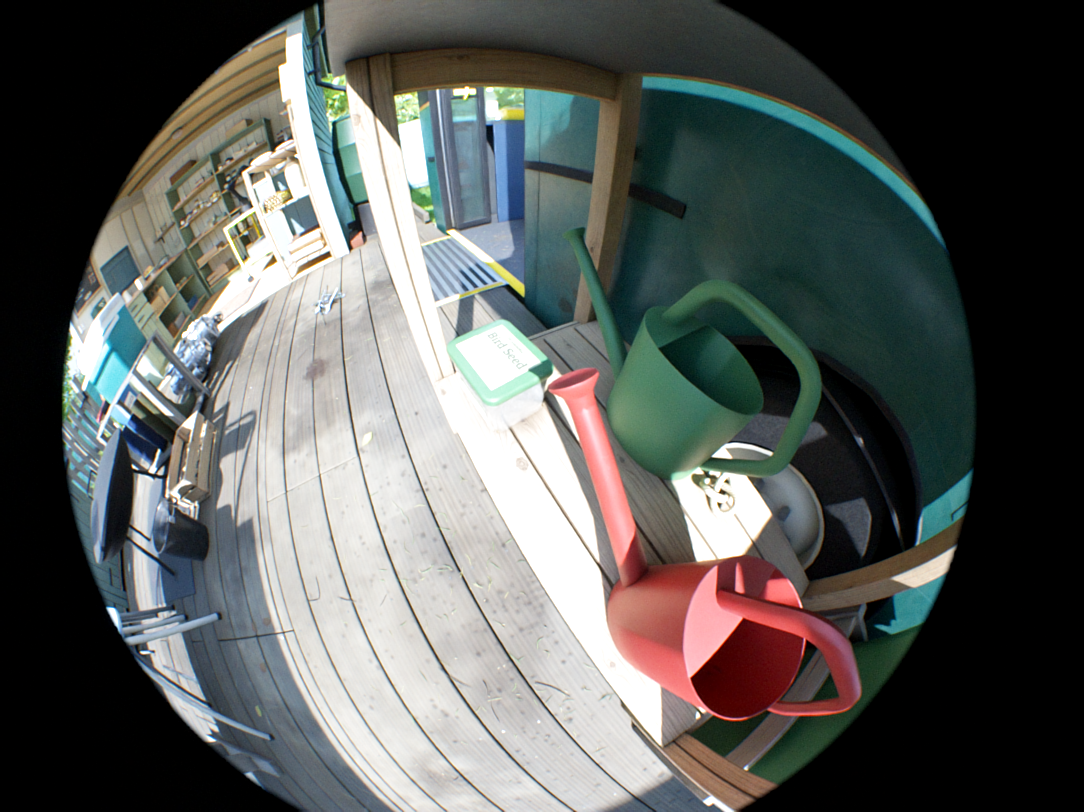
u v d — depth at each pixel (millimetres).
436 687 359
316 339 964
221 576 402
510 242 1387
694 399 266
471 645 425
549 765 228
